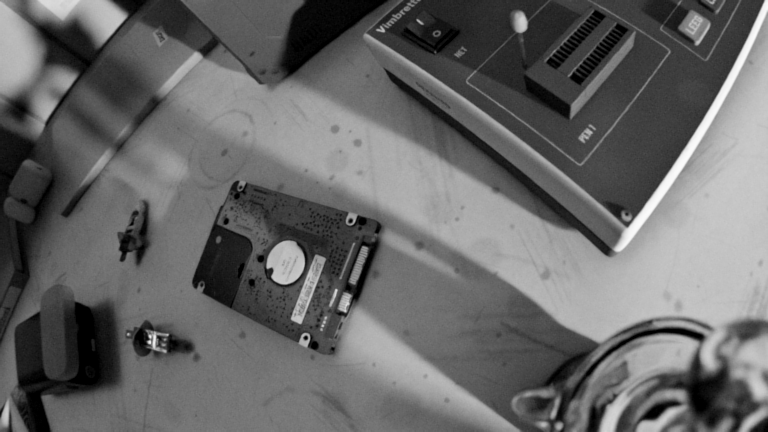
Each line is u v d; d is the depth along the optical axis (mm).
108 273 288
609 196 142
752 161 161
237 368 224
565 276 183
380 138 240
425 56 188
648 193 136
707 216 165
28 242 361
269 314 218
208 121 296
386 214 224
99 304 283
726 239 157
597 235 159
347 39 274
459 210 211
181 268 261
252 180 262
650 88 147
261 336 226
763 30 173
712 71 138
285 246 227
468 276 199
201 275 241
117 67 369
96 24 400
